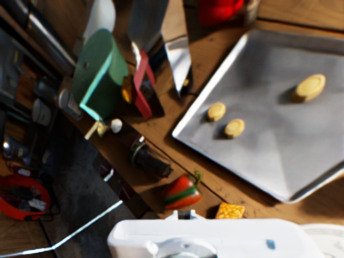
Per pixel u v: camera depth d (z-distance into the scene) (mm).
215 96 300
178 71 265
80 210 1813
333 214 218
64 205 2050
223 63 281
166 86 287
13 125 1965
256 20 260
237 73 277
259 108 260
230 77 284
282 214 251
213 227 150
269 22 250
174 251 136
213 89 302
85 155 1700
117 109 470
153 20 204
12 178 1870
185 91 311
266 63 252
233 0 249
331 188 218
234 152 285
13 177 1864
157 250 144
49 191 2320
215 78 294
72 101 529
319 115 220
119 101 456
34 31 462
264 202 264
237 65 276
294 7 232
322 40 209
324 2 214
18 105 1736
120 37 449
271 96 250
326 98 215
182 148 350
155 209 402
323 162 219
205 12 275
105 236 1550
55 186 2188
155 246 144
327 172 217
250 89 266
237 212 279
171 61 243
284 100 241
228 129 279
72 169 1882
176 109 345
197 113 323
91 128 555
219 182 306
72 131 1843
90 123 557
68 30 1208
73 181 1881
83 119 583
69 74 597
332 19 211
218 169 306
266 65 252
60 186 2095
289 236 116
